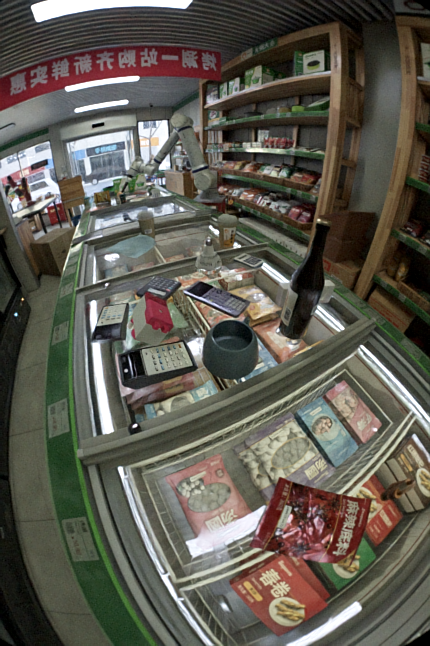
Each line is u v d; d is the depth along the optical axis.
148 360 0.430
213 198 1.882
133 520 0.247
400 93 0.547
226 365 0.402
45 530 0.572
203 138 2.769
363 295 1.467
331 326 0.659
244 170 2.446
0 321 1.256
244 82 1.615
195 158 1.516
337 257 1.481
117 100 2.893
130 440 0.318
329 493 0.260
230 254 0.846
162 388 0.638
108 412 0.451
